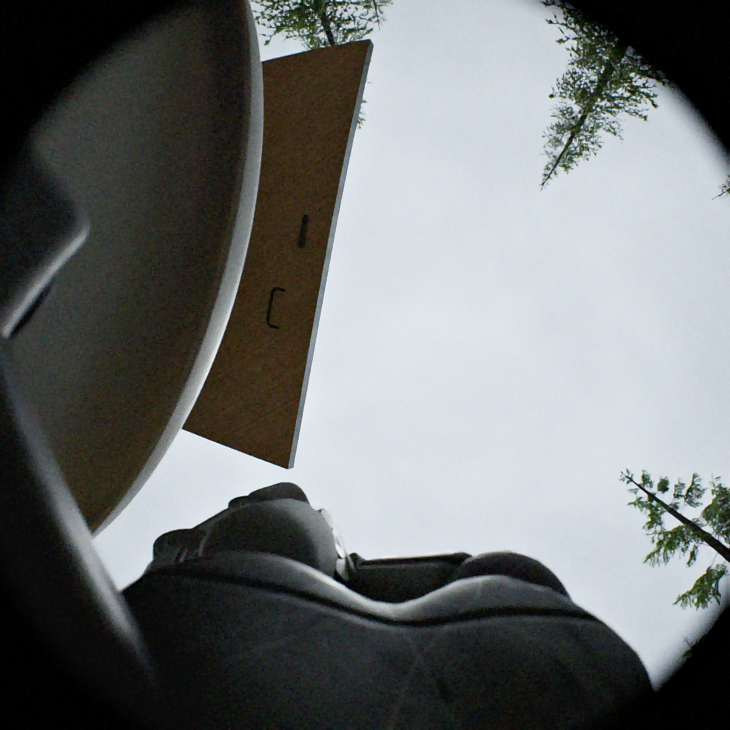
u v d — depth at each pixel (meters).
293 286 1.164
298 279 1.156
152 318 0.092
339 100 1.104
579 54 7.735
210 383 1.304
